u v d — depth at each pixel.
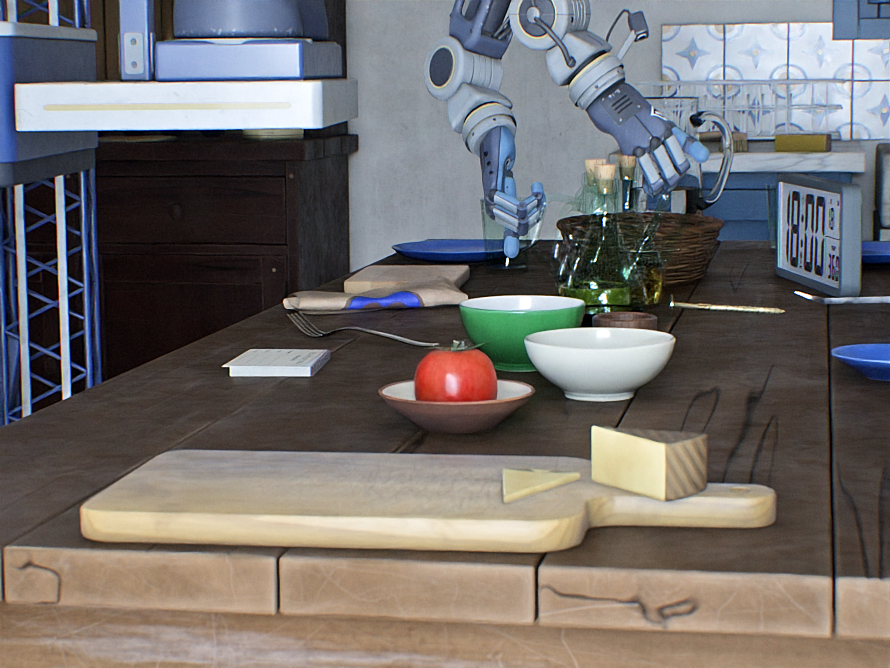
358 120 4.516
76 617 1.229
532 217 2.263
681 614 1.091
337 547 1.151
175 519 1.162
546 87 4.423
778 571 1.085
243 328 2.136
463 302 1.843
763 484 1.311
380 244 4.541
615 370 1.611
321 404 1.645
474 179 4.480
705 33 4.334
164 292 4.167
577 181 4.436
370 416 1.585
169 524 1.163
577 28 2.121
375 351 1.950
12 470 1.386
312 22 2.362
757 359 1.867
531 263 2.809
